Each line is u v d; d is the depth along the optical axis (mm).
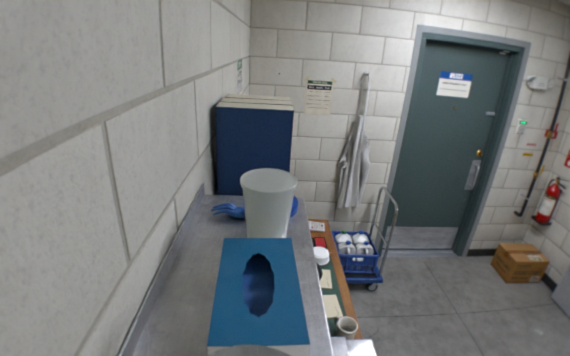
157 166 482
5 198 184
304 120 2429
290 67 2267
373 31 2177
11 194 190
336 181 2650
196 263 562
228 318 374
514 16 2126
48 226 230
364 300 2444
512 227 2908
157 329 421
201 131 782
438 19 2144
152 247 470
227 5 1088
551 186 2536
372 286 2506
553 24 2138
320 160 2571
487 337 2083
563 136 2511
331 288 1538
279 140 901
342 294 1504
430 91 2460
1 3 161
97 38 288
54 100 232
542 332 2077
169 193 547
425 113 2533
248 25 2031
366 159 2487
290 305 400
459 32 2174
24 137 201
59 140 246
